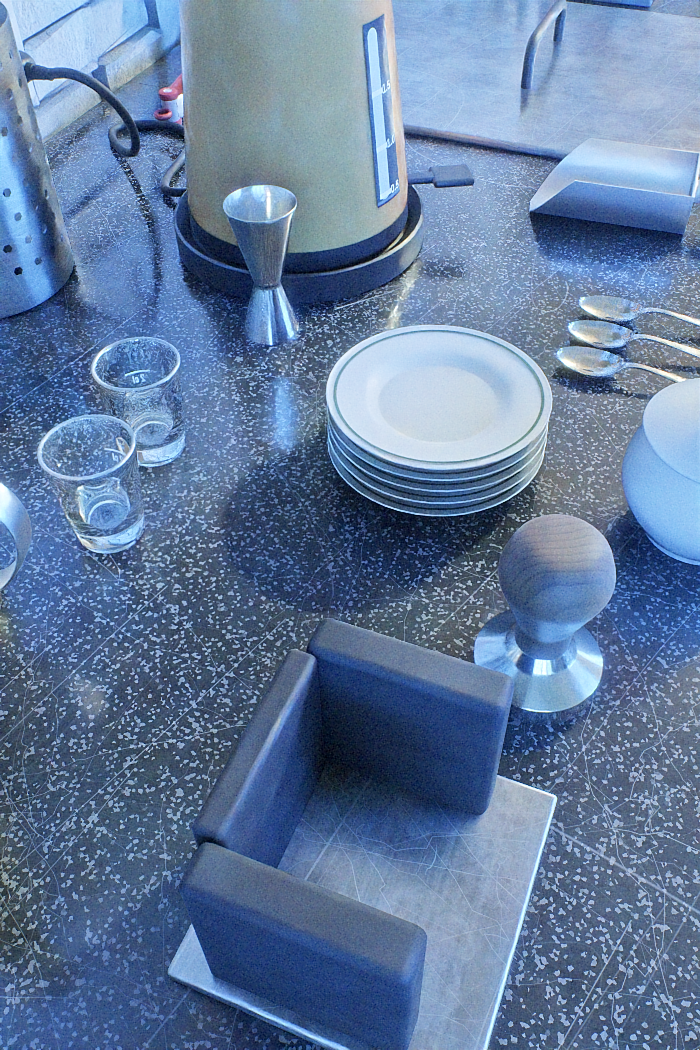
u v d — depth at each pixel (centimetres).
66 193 74.2
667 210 66.2
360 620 45.3
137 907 36.0
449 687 32.4
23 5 74.7
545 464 52.6
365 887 35.7
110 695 42.5
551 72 87.4
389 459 46.0
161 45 93.2
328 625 34.2
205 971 33.7
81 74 63.9
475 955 34.0
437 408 49.8
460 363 52.1
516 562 36.6
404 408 49.8
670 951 34.7
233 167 58.7
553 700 40.5
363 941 26.6
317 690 34.4
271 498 51.0
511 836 37.0
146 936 35.3
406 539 48.8
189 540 48.9
